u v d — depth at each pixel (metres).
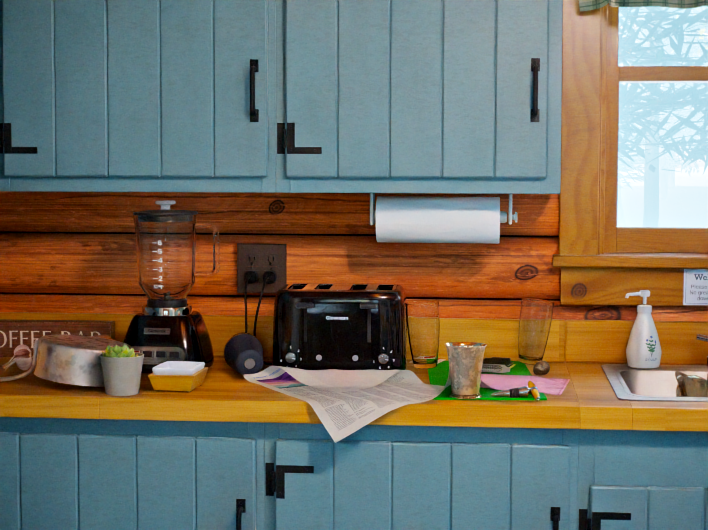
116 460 2.901
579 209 3.367
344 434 2.766
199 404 2.851
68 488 2.915
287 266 3.470
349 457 2.853
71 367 2.950
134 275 3.506
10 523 2.933
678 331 3.364
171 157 3.138
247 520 2.883
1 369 3.250
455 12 3.055
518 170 3.066
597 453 2.825
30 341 3.445
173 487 2.893
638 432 2.814
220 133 3.124
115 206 3.494
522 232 3.422
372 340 3.126
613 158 3.420
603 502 2.810
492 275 3.420
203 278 3.493
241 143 3.121
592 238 3.369
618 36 3.439
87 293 3.566
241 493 2.880
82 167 3.160
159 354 3.127
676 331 3.364
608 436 2.820
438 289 3.448
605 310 3.415
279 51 3.119
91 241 3.522
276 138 3.134
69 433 2.928
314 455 2.860
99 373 2.964
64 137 3.159
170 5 3.114
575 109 3.351
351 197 3.439
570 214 3.370
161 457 2.891
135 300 3.531
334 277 3.464
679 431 2.806
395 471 2.846
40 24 3.145
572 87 3.348
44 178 3.191
